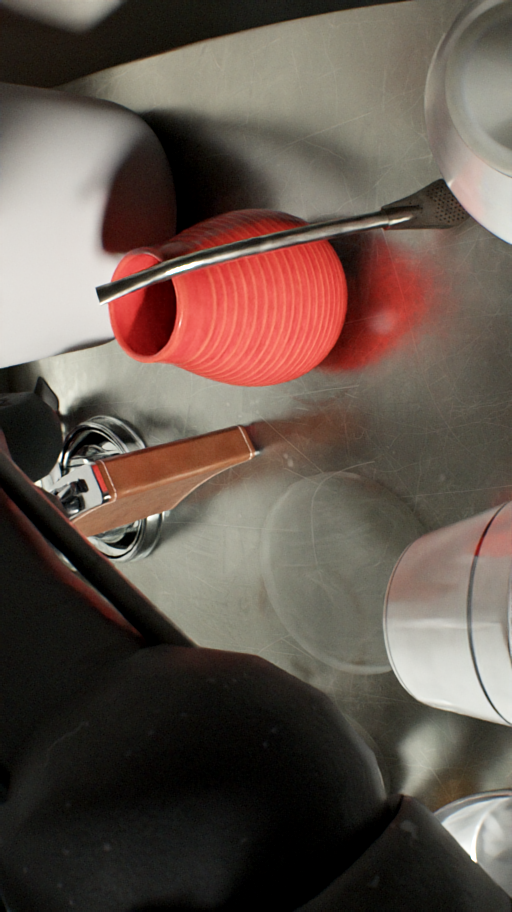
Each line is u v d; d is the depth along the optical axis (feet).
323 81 1.132
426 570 0.917
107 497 1.147
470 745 1.217
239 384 1.170
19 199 1.064
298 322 1.070
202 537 1.586
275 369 1.120
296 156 1.208
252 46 1.210
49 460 0.384
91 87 1.541
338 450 1.290
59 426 0.392
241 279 1.010
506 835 1.186
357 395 1.238
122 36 2.099
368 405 1.227
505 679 0.763
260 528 1.460
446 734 1.250
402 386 1.174
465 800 1.062
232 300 1.008
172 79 1.363
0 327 1.168
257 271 1.022
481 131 0.633
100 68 2.078
